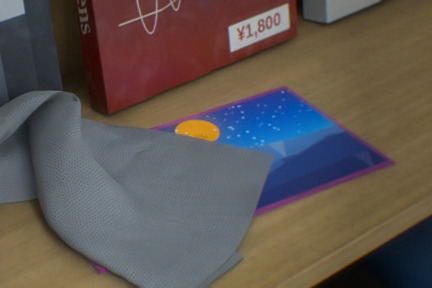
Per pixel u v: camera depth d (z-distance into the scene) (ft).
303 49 2.624
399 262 3.010
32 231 1.990
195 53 2.451
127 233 1.920
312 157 2.171
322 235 1.946
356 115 2.328
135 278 1.816
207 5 2.434
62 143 1.975
